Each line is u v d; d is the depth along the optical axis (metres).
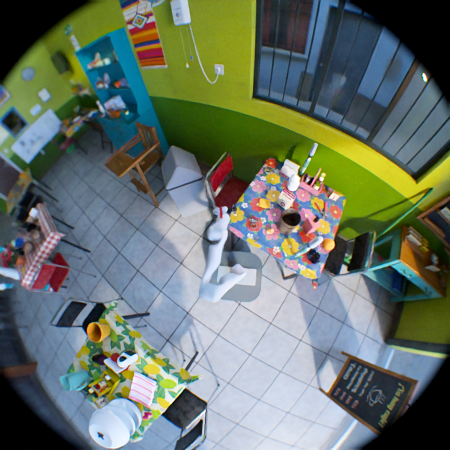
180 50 0.971
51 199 2.577
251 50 0.772
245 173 2.022
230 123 1.479
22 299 1.754
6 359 0.965
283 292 1.671
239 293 1.435
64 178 2.774
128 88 1.451
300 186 1.293
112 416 0.520
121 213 2.229
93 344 0.908
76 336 1.554
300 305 1.596
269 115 1.173
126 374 0.824
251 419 1.122
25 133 2.031
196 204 1.930
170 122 1.950
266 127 1.292
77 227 2.215
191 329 1.591
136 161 1.539
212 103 1.369
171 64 1.139
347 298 1.551
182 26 0.755
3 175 1.986
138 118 1.751
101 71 1.535
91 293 1.790
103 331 0.856
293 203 1.241
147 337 1.568
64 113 2.616
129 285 1.815
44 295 1.786
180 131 2.013
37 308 1.698
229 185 1.704
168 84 1.385
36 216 1.465
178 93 1.445
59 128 2.465
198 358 1.461
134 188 2.390
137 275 1.859
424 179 0.656
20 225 1.292
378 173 0.929
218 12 0.588
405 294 1.358
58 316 1.658
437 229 0.718
